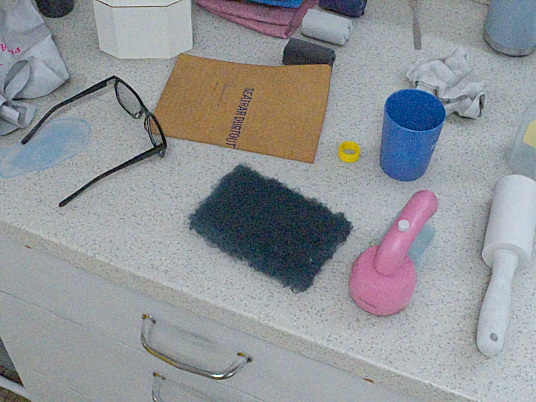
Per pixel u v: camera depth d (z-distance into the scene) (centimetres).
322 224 88.5
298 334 81.4
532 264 87.6
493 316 79.0
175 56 107.4
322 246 86.7
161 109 100.5
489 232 85.7
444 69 103.4
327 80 101.8
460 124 101.1
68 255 88.9
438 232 90.1
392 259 79.1
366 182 94.4
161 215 90.4
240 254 86.3
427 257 87.9
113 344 108.4
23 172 93.7
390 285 79.8
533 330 82.3
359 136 99.1
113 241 87.9
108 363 114.1
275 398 100.3
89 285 98.2
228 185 91.2
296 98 101.9
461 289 85.3
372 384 88.0
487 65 108.6
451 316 83.1
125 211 90.6
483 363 79.7
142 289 87.5
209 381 104.5
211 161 95.8
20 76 97.0
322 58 102.6
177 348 101.1
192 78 104.3
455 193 93.8
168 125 98.8
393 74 106.6
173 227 89.4
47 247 89.6
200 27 111.6
